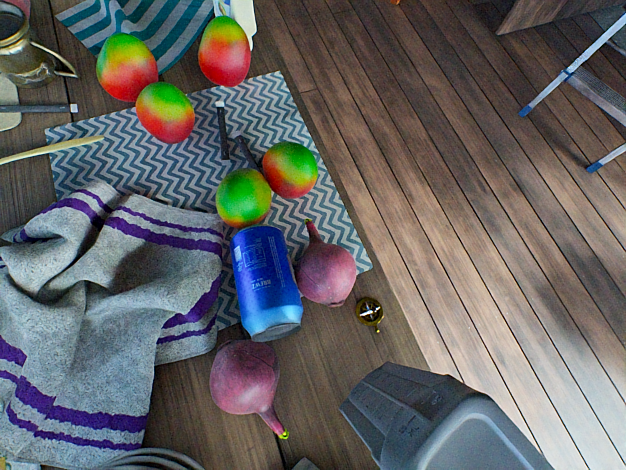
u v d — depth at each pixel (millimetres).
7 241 375
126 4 513
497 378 1071
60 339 307
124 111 446
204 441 323
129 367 326
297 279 337
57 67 457
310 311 374
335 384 350
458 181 1320
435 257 1200
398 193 1279
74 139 418
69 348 314
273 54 502
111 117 441
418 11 1647
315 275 320
